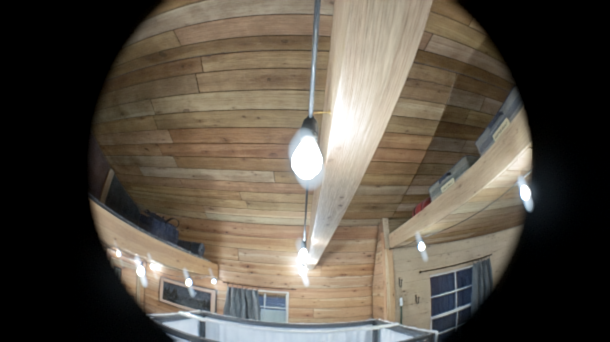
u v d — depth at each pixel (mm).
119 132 1556
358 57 226
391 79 250
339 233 2549
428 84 1296
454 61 1105
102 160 1723
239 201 2228
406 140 1646
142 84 1251
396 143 1670
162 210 2455
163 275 2400
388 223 2404
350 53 222
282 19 956
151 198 2277
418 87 1320
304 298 2429
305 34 1062
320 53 1195
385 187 2050
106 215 801
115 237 853
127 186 2132
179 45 1042
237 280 2486
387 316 1820
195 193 2155
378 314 2107
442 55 1088
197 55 1157
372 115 307
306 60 1228
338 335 1403
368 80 254
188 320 1158
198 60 1188
